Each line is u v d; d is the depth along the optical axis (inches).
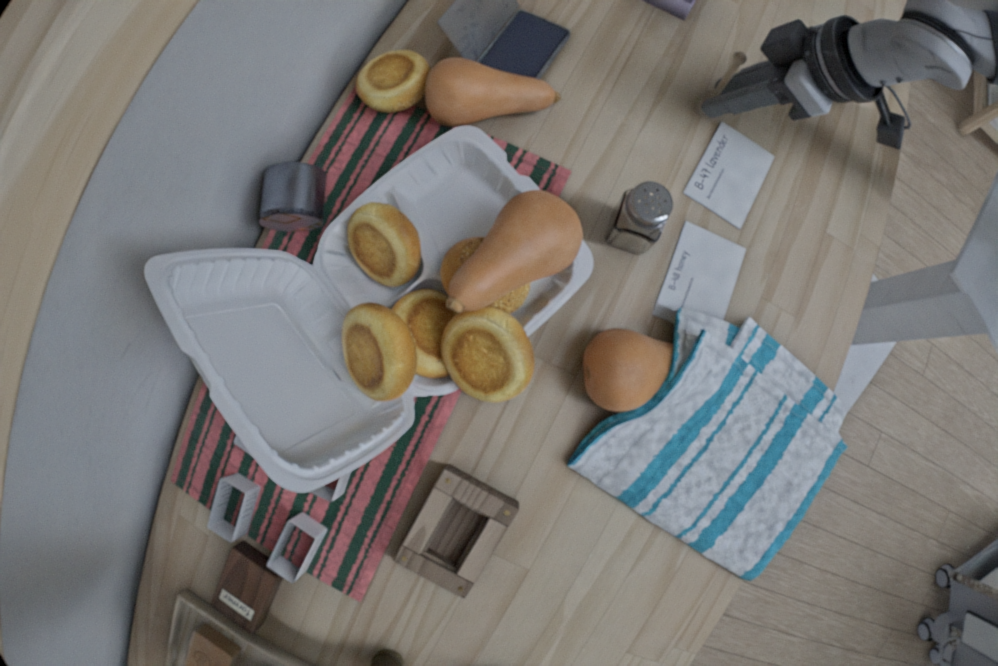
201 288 13.11
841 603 47.78
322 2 15.19
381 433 14.56
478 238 17.51
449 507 17.54
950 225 50.40
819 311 18.83
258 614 17.01
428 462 18.50
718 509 17.77
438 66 16.78
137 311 14.08
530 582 18.24
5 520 9.46
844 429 48.99
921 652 47.09
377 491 18.32
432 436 18.45
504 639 18.09
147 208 12.62
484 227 18.79
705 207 19.05
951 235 50.32
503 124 19.22
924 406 49.10
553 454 18.53
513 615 18.16
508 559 18.30
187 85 11.67
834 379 18.68
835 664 47.26
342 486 17.81
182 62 10.95
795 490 17.78
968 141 51.18
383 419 16.11
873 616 47.60
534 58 18.98
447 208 18.83
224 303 14.00
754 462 17.87
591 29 19.50
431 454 18.52
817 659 47.35
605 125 19.23
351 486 18.33
